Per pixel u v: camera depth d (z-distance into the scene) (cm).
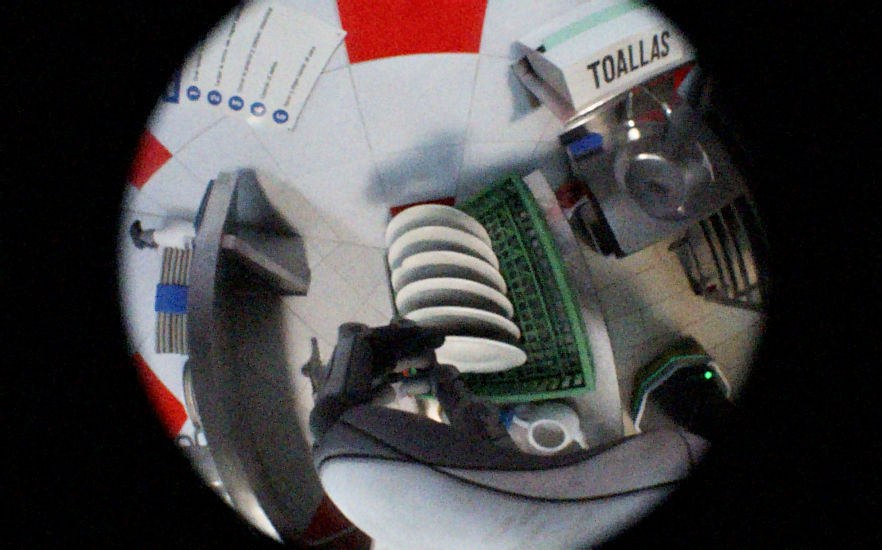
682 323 65.5
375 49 19.2
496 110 34.4
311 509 22.2
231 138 21.4
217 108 15.1
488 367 49.0
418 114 32.5
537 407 39.0
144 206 16.2
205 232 18.0
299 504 21.3
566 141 43.3
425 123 34.8
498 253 53.4
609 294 98.2
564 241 43.8
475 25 18.0
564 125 22.8
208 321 15.5
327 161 36.4
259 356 36.5
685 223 25.6
